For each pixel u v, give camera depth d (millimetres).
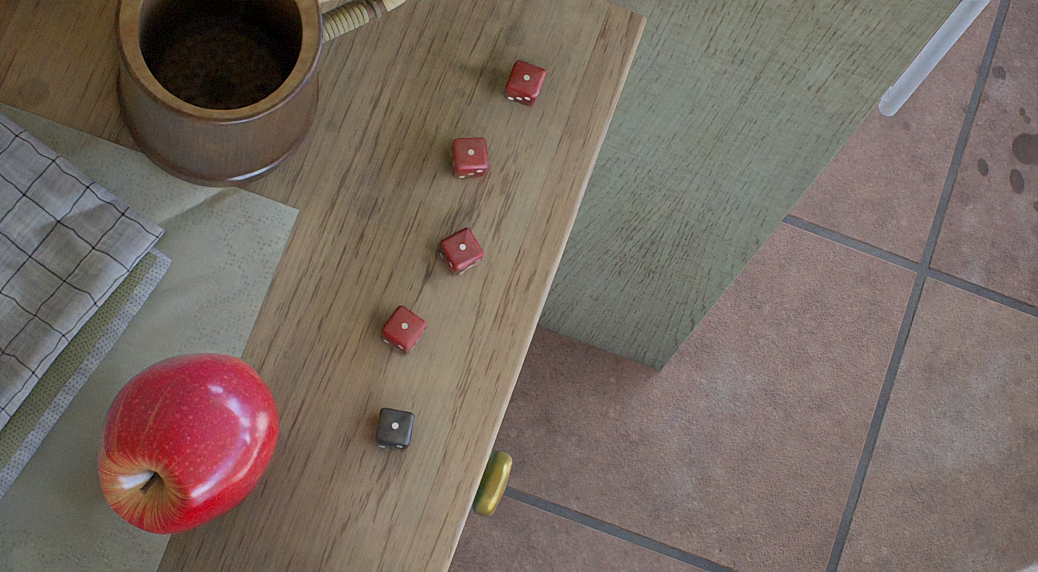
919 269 1851
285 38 999
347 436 985
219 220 1003
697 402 1792
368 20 1012
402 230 1015
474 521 1742
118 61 1019
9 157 983
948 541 1788
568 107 1042
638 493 1765
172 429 897
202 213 1003
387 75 1034
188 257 997
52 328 951
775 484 1782
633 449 1774
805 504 1781
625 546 1752
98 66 1017
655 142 1342
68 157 1002
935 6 1061
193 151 965
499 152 1031
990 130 1893
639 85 1269
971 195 1874
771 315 1821
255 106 931
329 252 1007
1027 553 1794
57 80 1013
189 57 1006
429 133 1029
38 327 954
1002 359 1837
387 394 993
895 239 1854
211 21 1011
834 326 1826
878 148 1874
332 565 968
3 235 971
